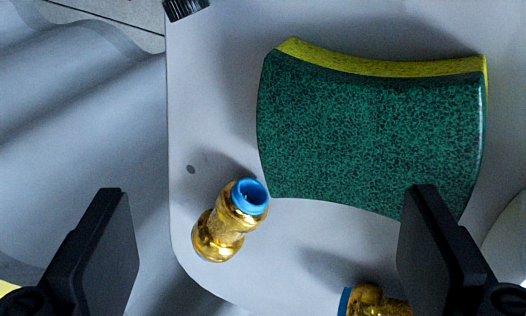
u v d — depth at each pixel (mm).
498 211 199
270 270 285
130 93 897
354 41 190
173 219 303
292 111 187
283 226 261
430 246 114
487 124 183
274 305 301
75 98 869
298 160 198
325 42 195
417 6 172
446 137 164
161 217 615
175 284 587
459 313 101
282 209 255
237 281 305
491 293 97
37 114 856
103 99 854
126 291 134
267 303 303
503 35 164
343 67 182
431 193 127
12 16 1162
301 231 257
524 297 97
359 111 174
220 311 495
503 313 94
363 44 189
